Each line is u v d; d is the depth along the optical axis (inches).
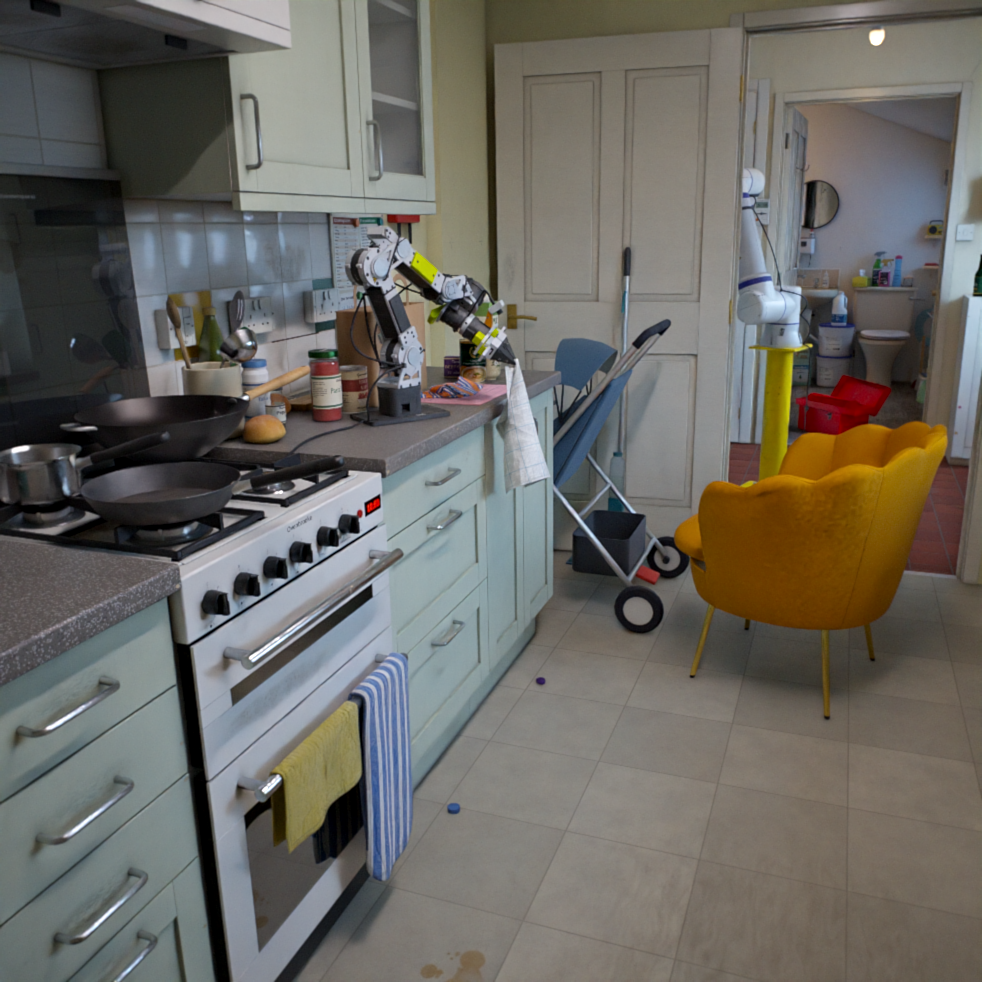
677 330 140.32
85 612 42.78
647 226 137.68
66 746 43.59
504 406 94.56
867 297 306.78
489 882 76.46
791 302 170.47
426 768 91.77
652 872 77.29
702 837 81.62
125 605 45.17
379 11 92.30
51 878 43.31
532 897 74.64
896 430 110.71
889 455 110.59
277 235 94.71
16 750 40.82
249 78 69.31
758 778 90.23
